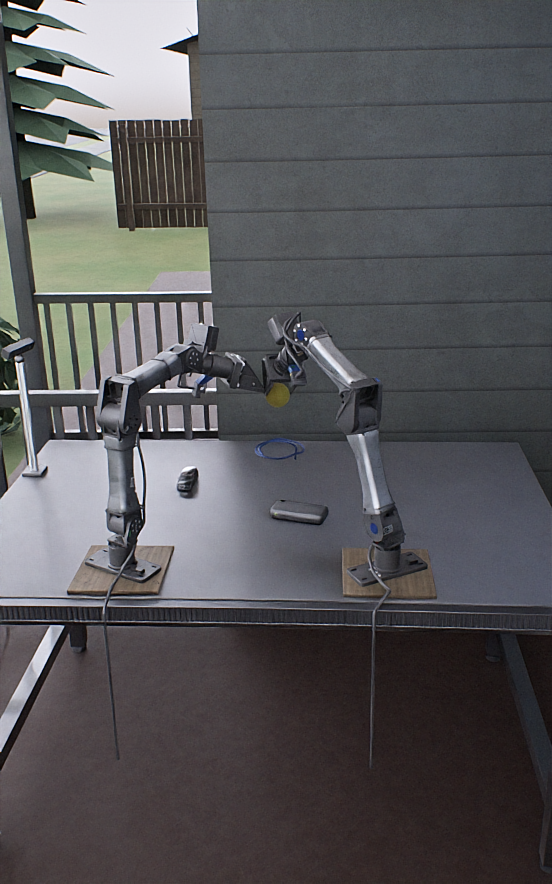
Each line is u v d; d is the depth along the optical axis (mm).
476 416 3021
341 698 2912
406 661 3090
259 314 2904
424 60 2616
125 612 2001
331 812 2464
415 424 3036
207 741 2737
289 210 2780
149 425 5294
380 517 2020
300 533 2290
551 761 2170
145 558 2165
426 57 2613
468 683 2975
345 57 2617
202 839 2386
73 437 4835
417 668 3053
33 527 2357
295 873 2277
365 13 2573
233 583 2067
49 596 2036
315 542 2244
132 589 2033
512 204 2762
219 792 2542
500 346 2929
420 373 2968
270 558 2172
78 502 2492
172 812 2476
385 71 2629
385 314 2896
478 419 3025
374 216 2782
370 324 2909
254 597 2009
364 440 2008
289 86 2649
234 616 1988
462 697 2908
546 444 3054
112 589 2036
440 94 2649
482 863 2293
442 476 2607
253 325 2918
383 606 1971
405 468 2666
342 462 2717
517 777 2574
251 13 2579
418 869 2281
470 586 2038
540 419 3020
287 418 3037
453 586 2039
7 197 4348
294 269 2847
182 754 2688
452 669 3045
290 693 2941
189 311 7987
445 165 2723
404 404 3010
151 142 14343
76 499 2511
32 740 2761
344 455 2768
